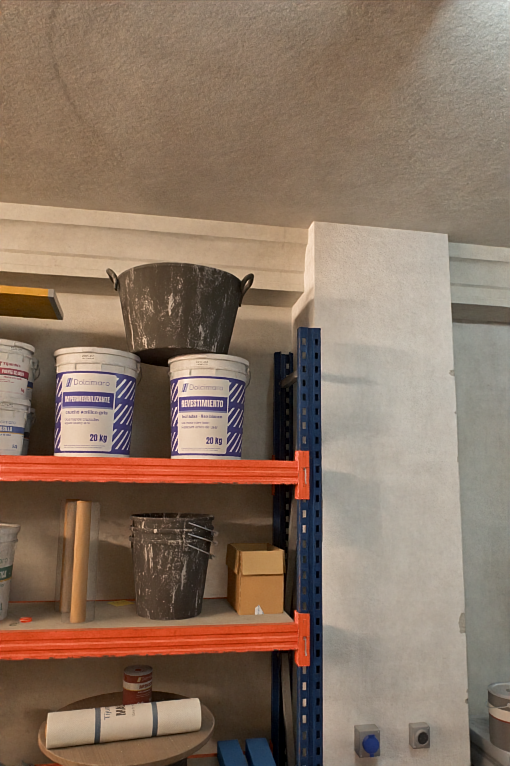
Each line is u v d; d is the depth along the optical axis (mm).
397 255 2277
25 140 1712
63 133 1676
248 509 2375
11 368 1834
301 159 1802
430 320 2256
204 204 2110
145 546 1870
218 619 1869
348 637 1997
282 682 2128
